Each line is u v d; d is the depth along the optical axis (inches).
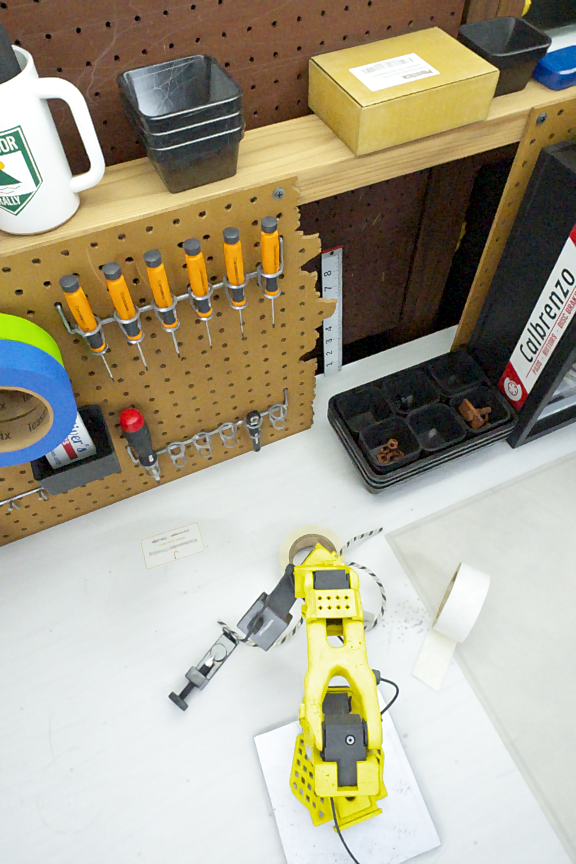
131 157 22.21
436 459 30.65
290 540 29.58
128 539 31.37
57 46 18.41
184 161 18.96
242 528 31.57
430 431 33.36
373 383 33.45
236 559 30.57
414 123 20.96
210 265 22.05
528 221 26.33
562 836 23.50
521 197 26.48
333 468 33.58
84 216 19.43
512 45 23.52
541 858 23.14
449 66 20.98
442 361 33.93
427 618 28.60
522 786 24.54
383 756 24.35
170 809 24.37
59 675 27.50
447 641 27.90
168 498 32.73
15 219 18.20
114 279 19.45
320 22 21.19
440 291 37.96
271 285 22.96
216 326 24.81
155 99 19.85
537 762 24.99
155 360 24.89
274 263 21.92
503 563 30.07
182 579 30.03
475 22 22.90
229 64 21.03
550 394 29.55
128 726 26.19
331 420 33.33
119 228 19.22
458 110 21.35
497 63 21.60
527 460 33.58
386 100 19.78
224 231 20.27
